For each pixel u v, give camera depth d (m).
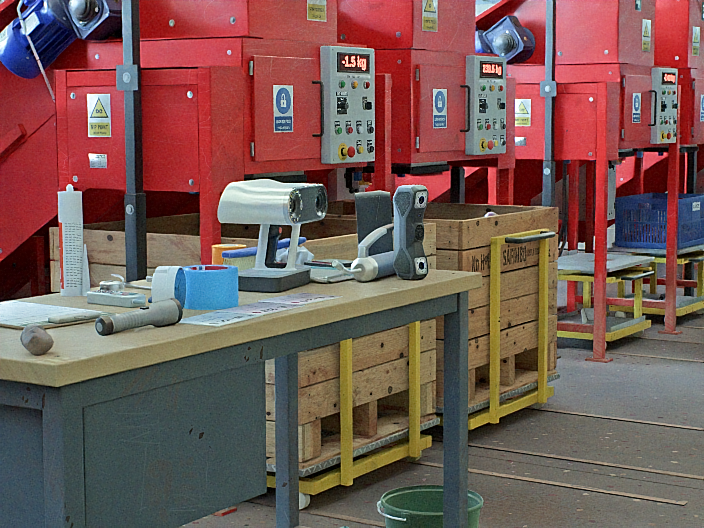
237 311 2.627
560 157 7.077
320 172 6.309
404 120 5.314
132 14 4.361
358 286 3.012
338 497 4.598
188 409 2.416
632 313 8.731
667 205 7.873
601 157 6.956
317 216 3.002
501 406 5.509
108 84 4.500
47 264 6.582
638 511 4.428
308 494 4.441
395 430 4.824
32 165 5.100
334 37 4.927
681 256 8.471
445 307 3.175
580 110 6.994
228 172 4.365
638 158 9.030
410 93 5.293
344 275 3.168
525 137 7.172
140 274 4.452
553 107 7.046
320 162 4.797
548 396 5.864
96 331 2.409
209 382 2.461
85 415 2.199
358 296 2.850
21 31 4.809
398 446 4.859
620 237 8.314
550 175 7.062
